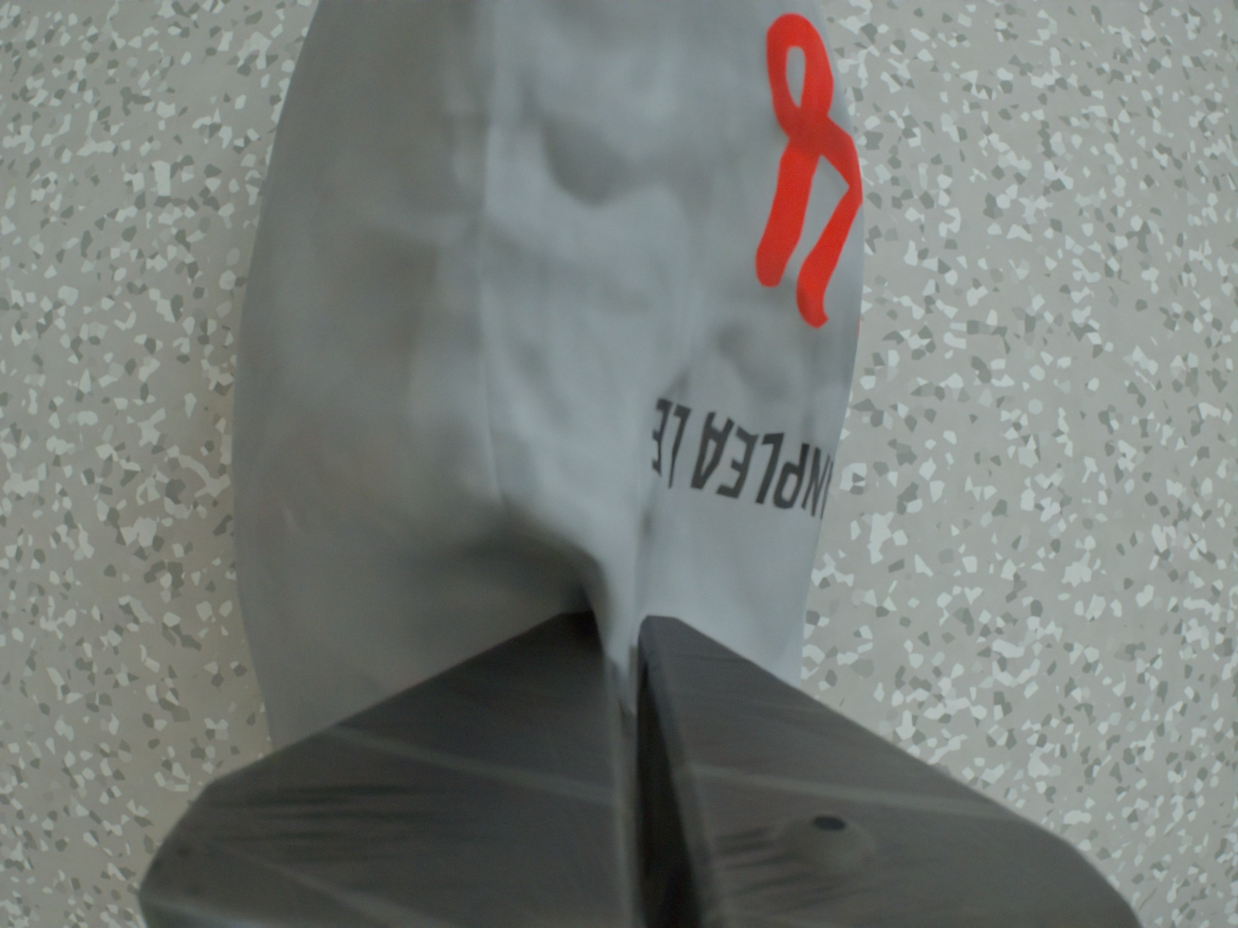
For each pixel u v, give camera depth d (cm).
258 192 14.5
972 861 5.1
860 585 14.8
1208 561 15.0
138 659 14.4
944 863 5.1
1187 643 15.0
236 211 14.5
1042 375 14.9
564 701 7.3
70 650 14.3
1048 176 15.0
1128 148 15.0
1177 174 15.1
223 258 14.5
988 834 5.5
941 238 14.9
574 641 8.9
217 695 14.4
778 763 6.5
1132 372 15.0
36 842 14.3
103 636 14.4
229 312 14.5
